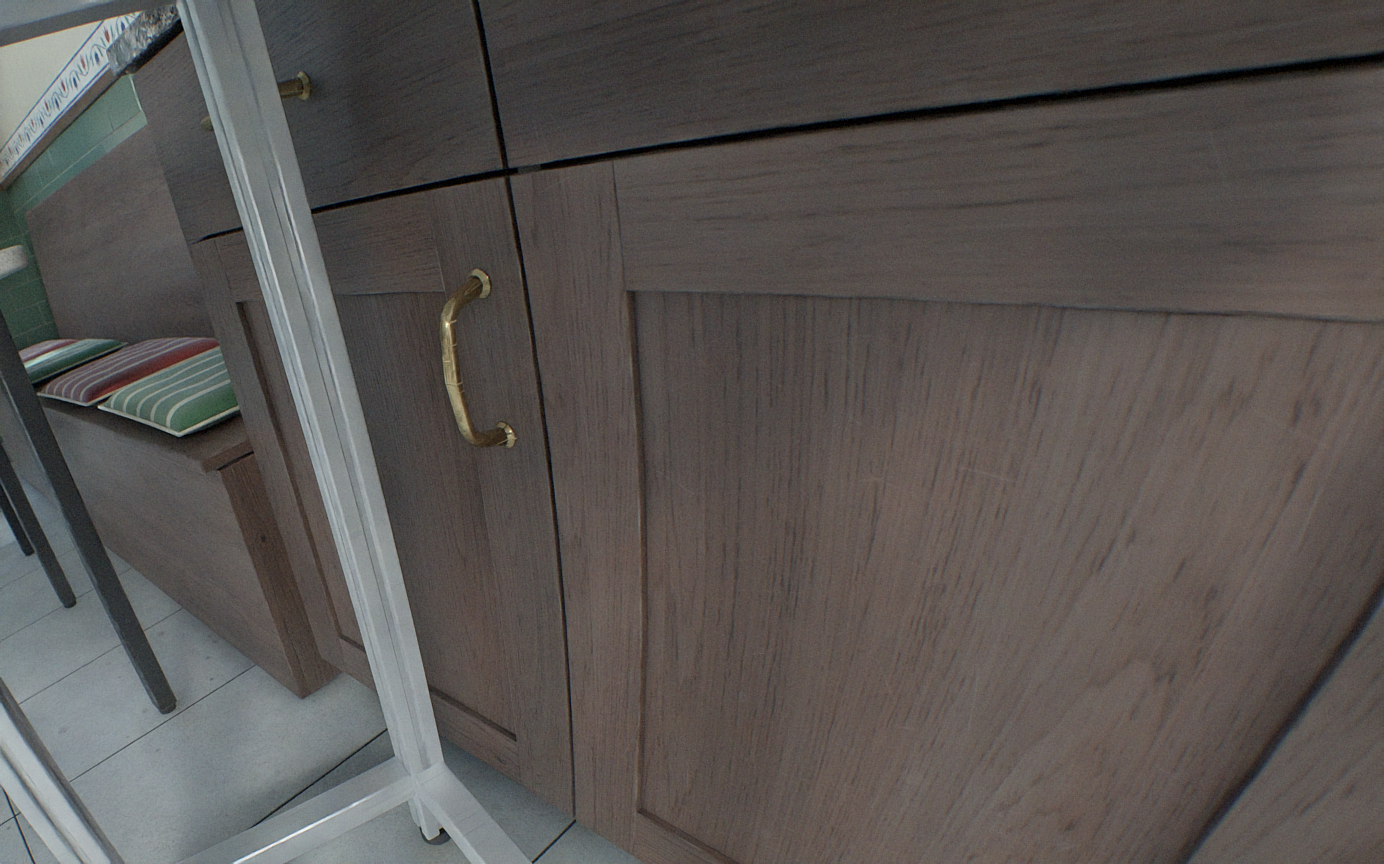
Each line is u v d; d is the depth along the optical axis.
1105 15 0.156
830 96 0.227
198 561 1.170
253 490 0.927
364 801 0.710
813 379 0.298
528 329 0.422
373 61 0.399
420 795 0.727
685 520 0.403
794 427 0.318
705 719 0.465
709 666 0.440
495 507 0.537
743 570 0.384
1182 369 0.184
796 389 0.307
